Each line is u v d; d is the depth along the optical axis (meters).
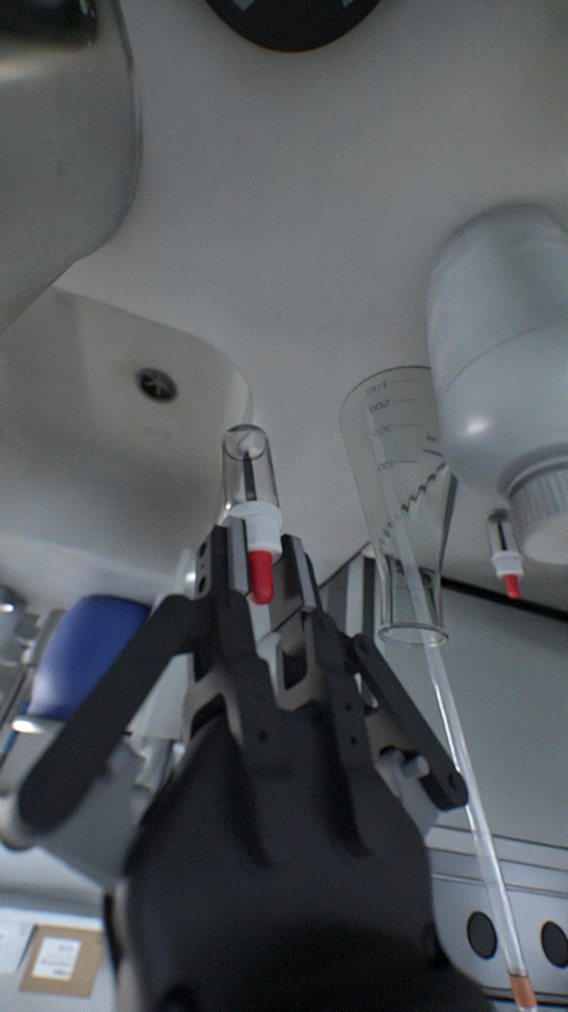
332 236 0.222
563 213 0.198
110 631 0.757
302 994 0.071
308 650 0.134
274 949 0.075
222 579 0.136
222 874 0.079
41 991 1.950
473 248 0.189
